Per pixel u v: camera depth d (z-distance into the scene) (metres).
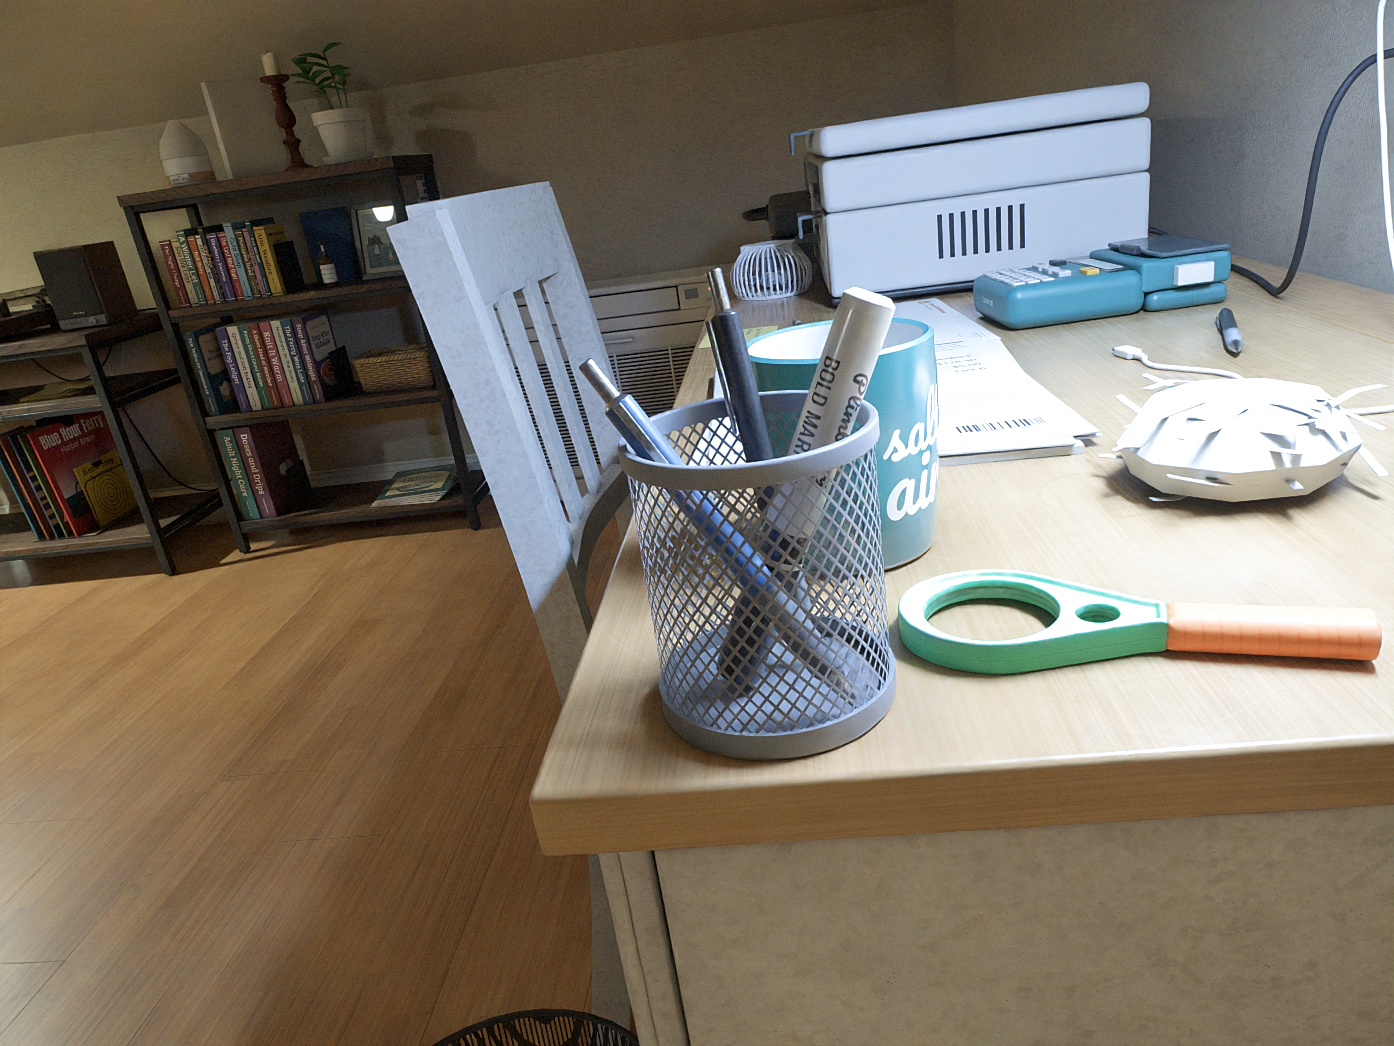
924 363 0.389
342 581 2.522
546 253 1.082
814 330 0.447
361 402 2.629
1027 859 0.308
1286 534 0.395
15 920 1.425
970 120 0.956
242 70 2.539
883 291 1.027
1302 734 0.276
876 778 0.286
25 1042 1.204
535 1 2.387
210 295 2.565
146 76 2.539
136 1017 1.218
